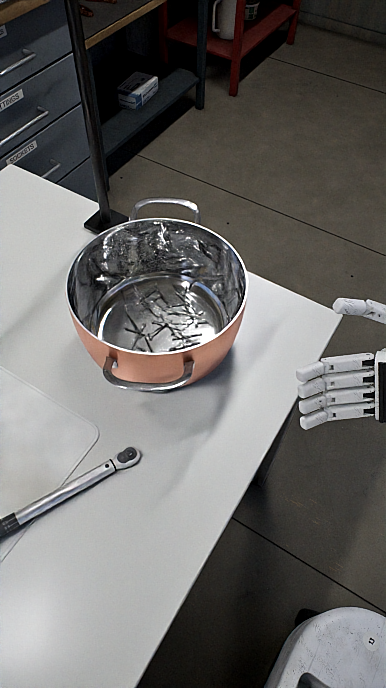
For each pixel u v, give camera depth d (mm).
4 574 553
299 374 512
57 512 594
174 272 802
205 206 2082
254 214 2062
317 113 2531
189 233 737
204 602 1216
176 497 609
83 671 503
